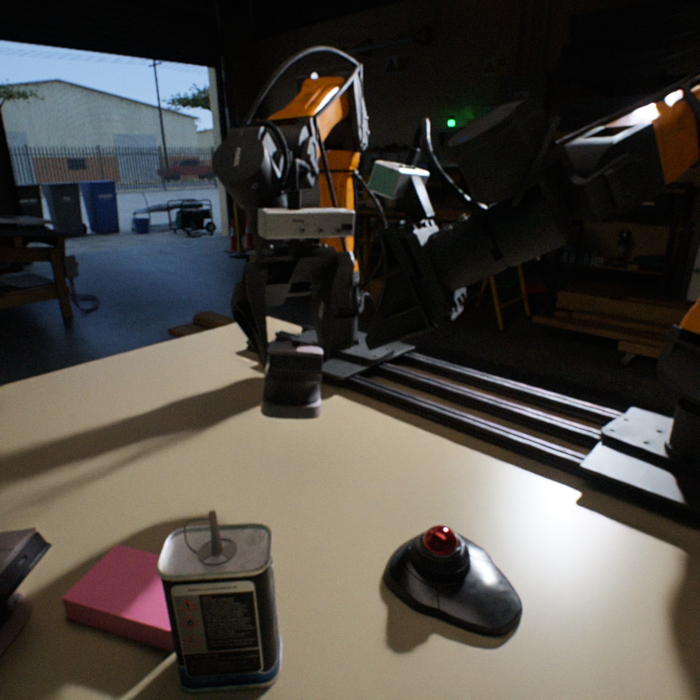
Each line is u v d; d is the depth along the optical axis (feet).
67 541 1.640
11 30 18.320
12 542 1.230
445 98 19.690
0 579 1.146
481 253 1.393
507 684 1.170
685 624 1.311
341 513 1.767
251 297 1.671
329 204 2.710
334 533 1.671
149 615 1.277
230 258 21.020
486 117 1.327
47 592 1.439
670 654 1.231
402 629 1.318
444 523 1.710
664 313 9.466
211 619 1.090
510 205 1.355
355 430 2.319
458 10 18.434
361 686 1.172
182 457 2.118
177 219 28.431
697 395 1.682
